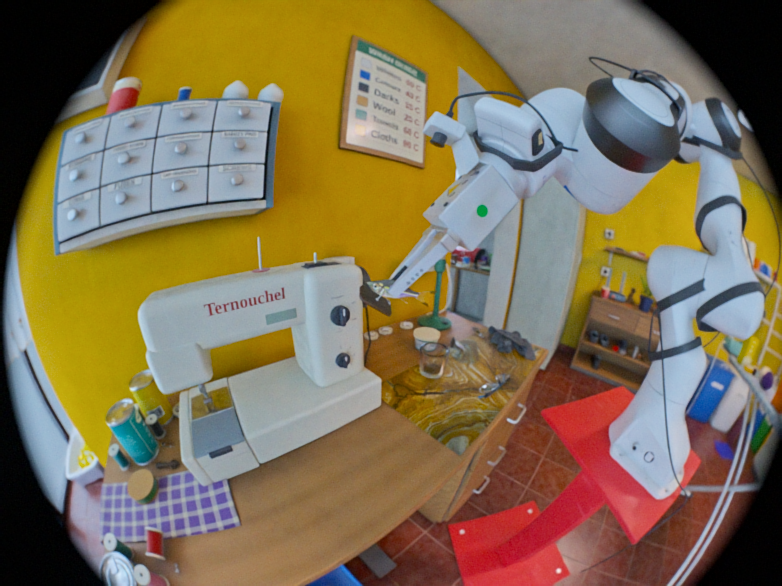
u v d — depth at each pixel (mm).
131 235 273
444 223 214
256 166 321
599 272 1828
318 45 359
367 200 708
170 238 353
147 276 332
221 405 323
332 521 240
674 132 57
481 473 732
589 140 132
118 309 285
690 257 172
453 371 612
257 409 336
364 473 326
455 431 417
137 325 333
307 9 250
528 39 571
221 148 261
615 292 1595
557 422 383
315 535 215
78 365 192
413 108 666
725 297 107
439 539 700
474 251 2626
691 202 849
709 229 136
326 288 351
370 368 613
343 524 238
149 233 309
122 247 263
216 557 135
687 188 833
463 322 938
